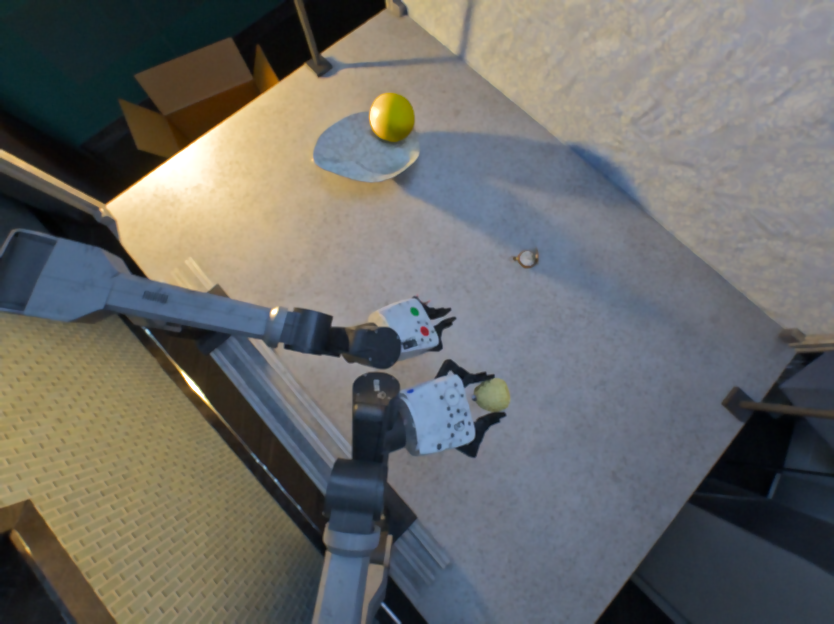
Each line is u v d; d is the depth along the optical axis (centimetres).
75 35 135.4
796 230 57.3
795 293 65.0
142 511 84.4
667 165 66.6
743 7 43.7
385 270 73.9
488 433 66.3
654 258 75.6
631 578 127.5
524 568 60.9
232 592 86.0
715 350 70.9
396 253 74.9
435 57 88.0
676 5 48.6
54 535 64.9
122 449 94.1
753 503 111.7
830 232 53.8
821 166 49.0
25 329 100.2
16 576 59.1
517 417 67.1
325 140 71.1
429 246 75.4
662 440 66.5
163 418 117.0
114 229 75.2
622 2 53.3
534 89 77.6
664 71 55.7
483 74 86.0
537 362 69.7
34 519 64.4
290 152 80.6
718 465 142.7
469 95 85.3
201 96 144.6
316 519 135.5
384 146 79.5
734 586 88.3
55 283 27.7
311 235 75.6
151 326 50.8
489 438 66.1
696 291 73.9
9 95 133.3
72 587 60.9
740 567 87.3
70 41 135.6
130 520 80.2
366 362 37.2
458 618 59.0
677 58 53.1
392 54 88.0
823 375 107.7
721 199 63.3
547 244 76.0
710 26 47.5
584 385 68.8
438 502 63.3
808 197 52.8
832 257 56.0
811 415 54.8
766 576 80.9
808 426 140.8
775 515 101.9
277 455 140.9
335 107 83.8
